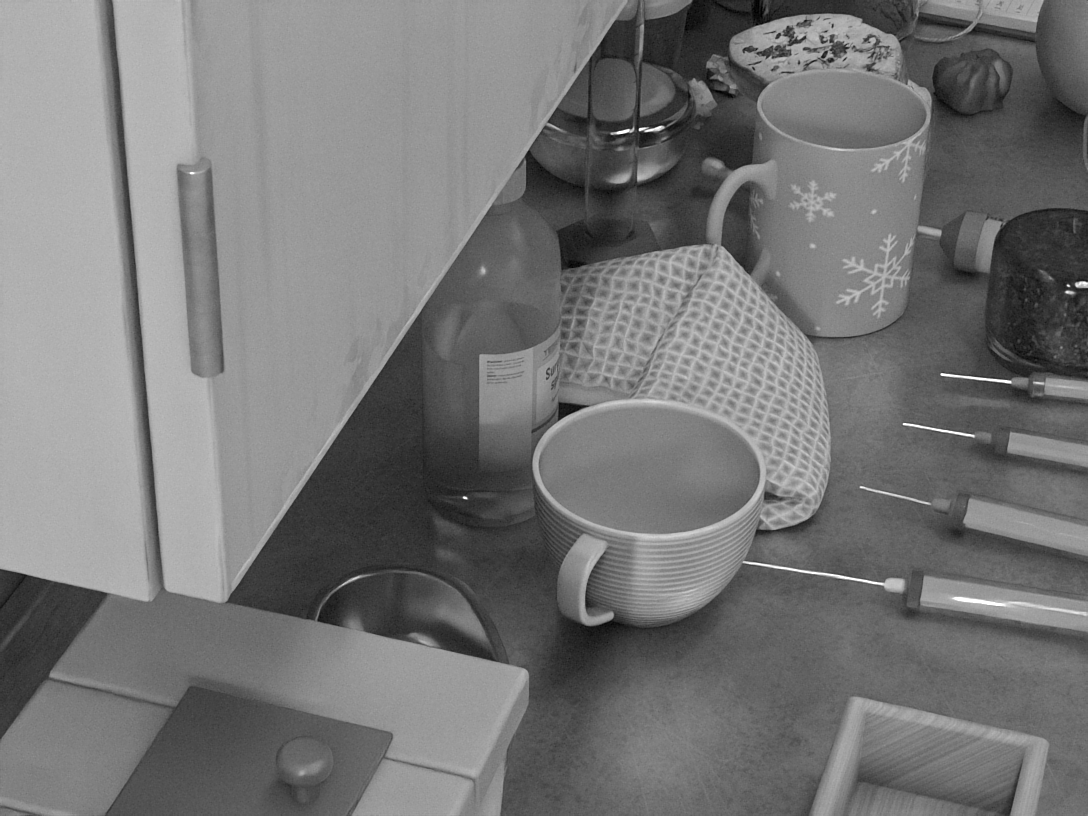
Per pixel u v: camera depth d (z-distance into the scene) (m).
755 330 1.328
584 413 1.224
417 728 0.833
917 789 1.113
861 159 1.359
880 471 1.323
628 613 1.186
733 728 1.158
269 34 0.597
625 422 1.237
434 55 0.721
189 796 0.798
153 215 0.578
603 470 1.245
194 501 0.623
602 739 1.151
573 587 1.141
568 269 1.373
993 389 1.386
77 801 0.803
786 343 1.339
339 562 1.253
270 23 0.597
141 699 0.845
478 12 0.755
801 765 1.139
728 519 1.156
